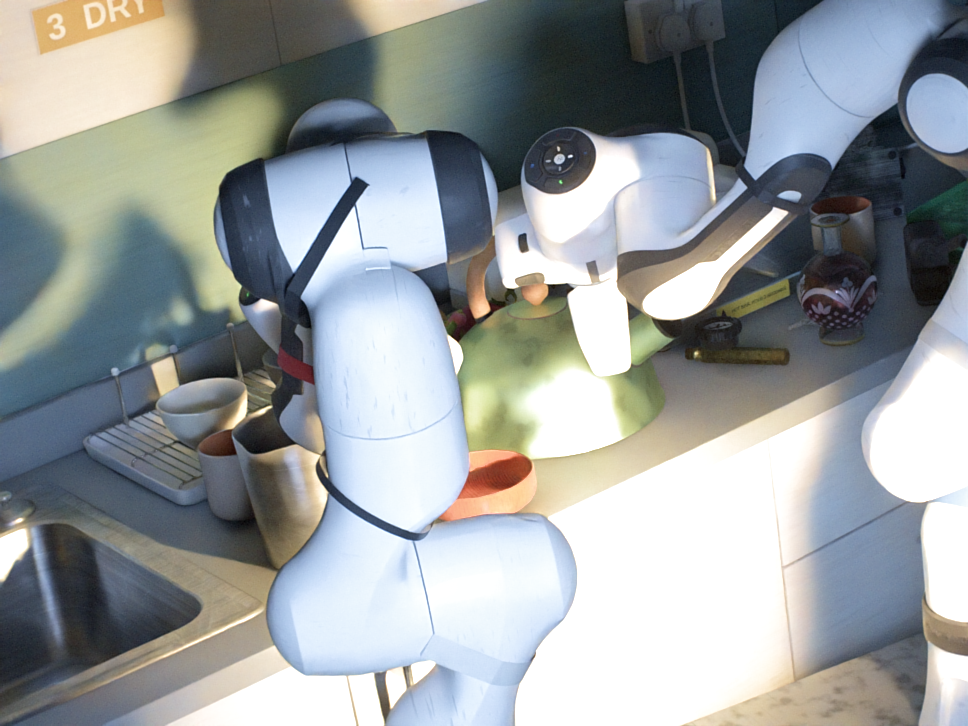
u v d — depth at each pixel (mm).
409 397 1749
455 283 2987
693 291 2138
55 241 2702
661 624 2573
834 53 1960
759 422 2569
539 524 1898
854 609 2766
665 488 2504
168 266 2804
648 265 2126
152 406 2817
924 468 2001
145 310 2797
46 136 2669
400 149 1778
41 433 2731
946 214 2941
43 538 2588
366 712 2345
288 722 2288
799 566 2690
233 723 2247
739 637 2654
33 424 2721
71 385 2757
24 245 2678
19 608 2590
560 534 1907
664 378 2712
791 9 3338
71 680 2217
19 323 2696
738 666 2664
